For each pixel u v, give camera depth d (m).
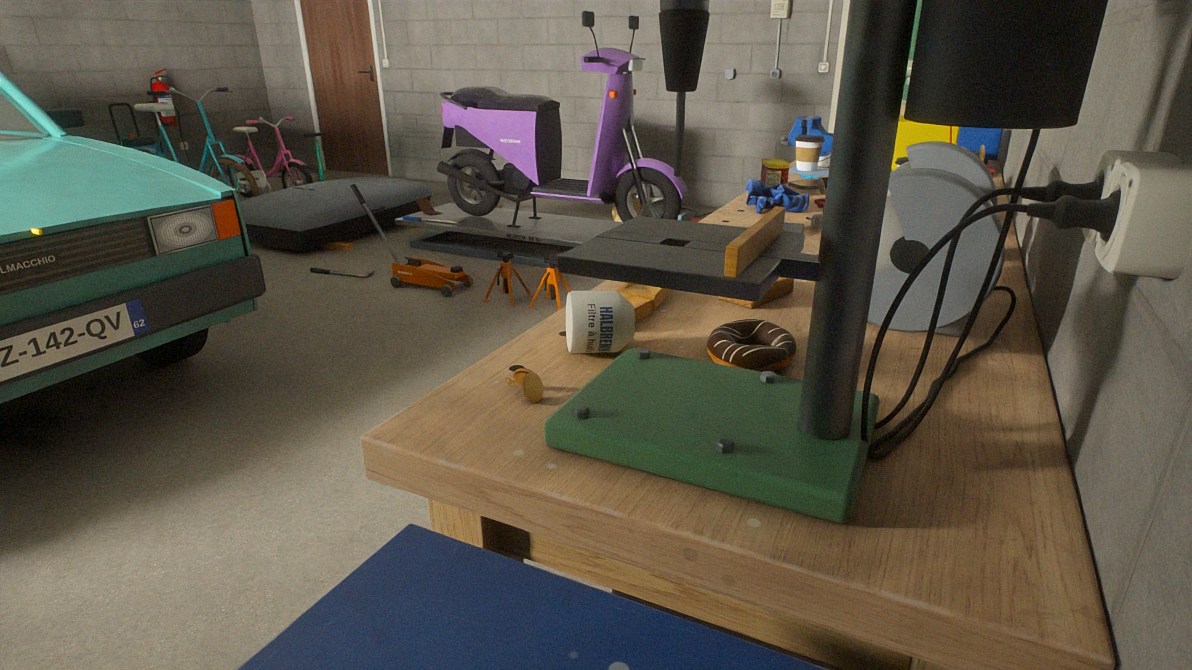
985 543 0.529
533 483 0.603
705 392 0.696
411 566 0.518
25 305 1.986
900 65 0.492
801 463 0.577
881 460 0.636
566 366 0.824
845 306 0.561
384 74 6.820
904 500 0.579
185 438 2.376
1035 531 0.542
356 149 7.318
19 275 1.956
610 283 1.115
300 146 7.654
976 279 0.782
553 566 0.704
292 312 3.510
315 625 0.465
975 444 0.661
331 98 7.223
